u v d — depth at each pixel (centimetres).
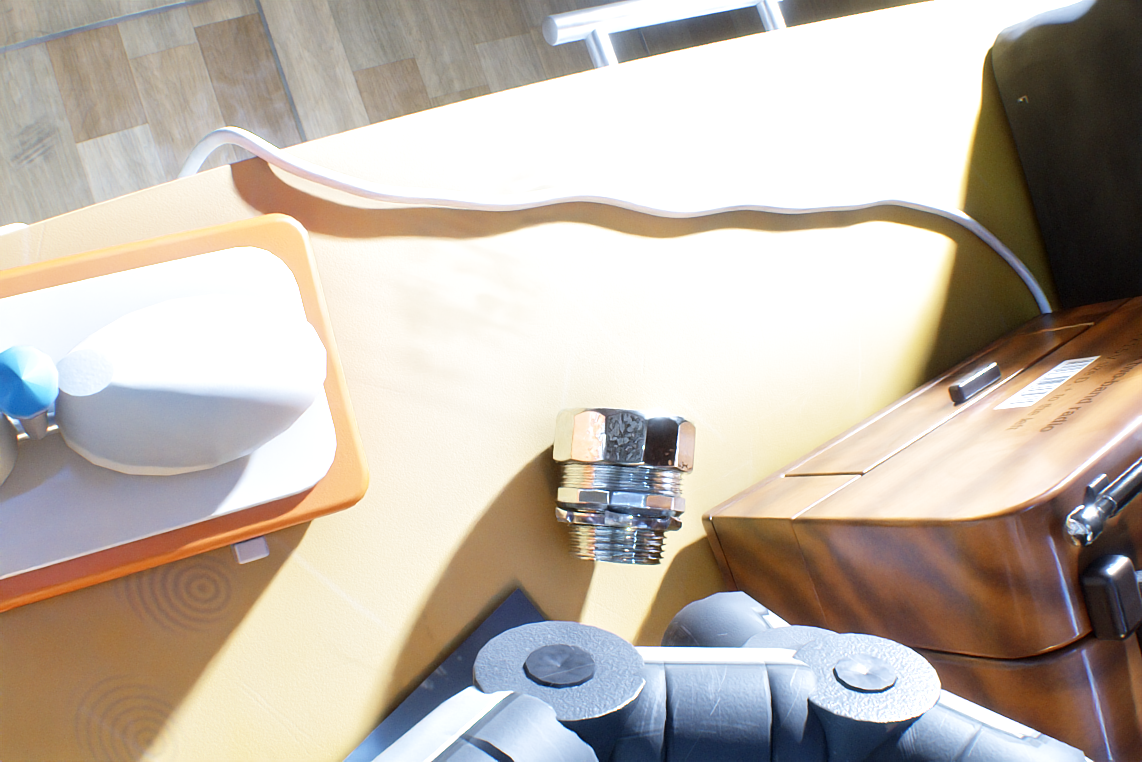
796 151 35.8
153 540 22.3
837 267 36.2
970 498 23.7
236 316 17.0
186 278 22.9
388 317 28.6
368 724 27.3
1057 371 31.0
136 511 22.0
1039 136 39.9
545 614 30.0
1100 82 36.6
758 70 35.4
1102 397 26.7
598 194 31.5
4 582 20.8
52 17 120.8
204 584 25.7
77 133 121.6
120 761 24.2
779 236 35.1
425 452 28.7
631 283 32.2
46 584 21.2
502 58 149.7
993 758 12.3
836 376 35.7
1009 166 41.2
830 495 28.8
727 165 34.4
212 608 25.7
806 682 13.7
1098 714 22.6
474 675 13.6
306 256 24.5
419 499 28.5
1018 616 22.5
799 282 35.3
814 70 36.6
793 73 36.1
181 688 25.1
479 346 29.7
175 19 128.2
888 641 14.7
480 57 148.1
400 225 29.0
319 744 26.6
